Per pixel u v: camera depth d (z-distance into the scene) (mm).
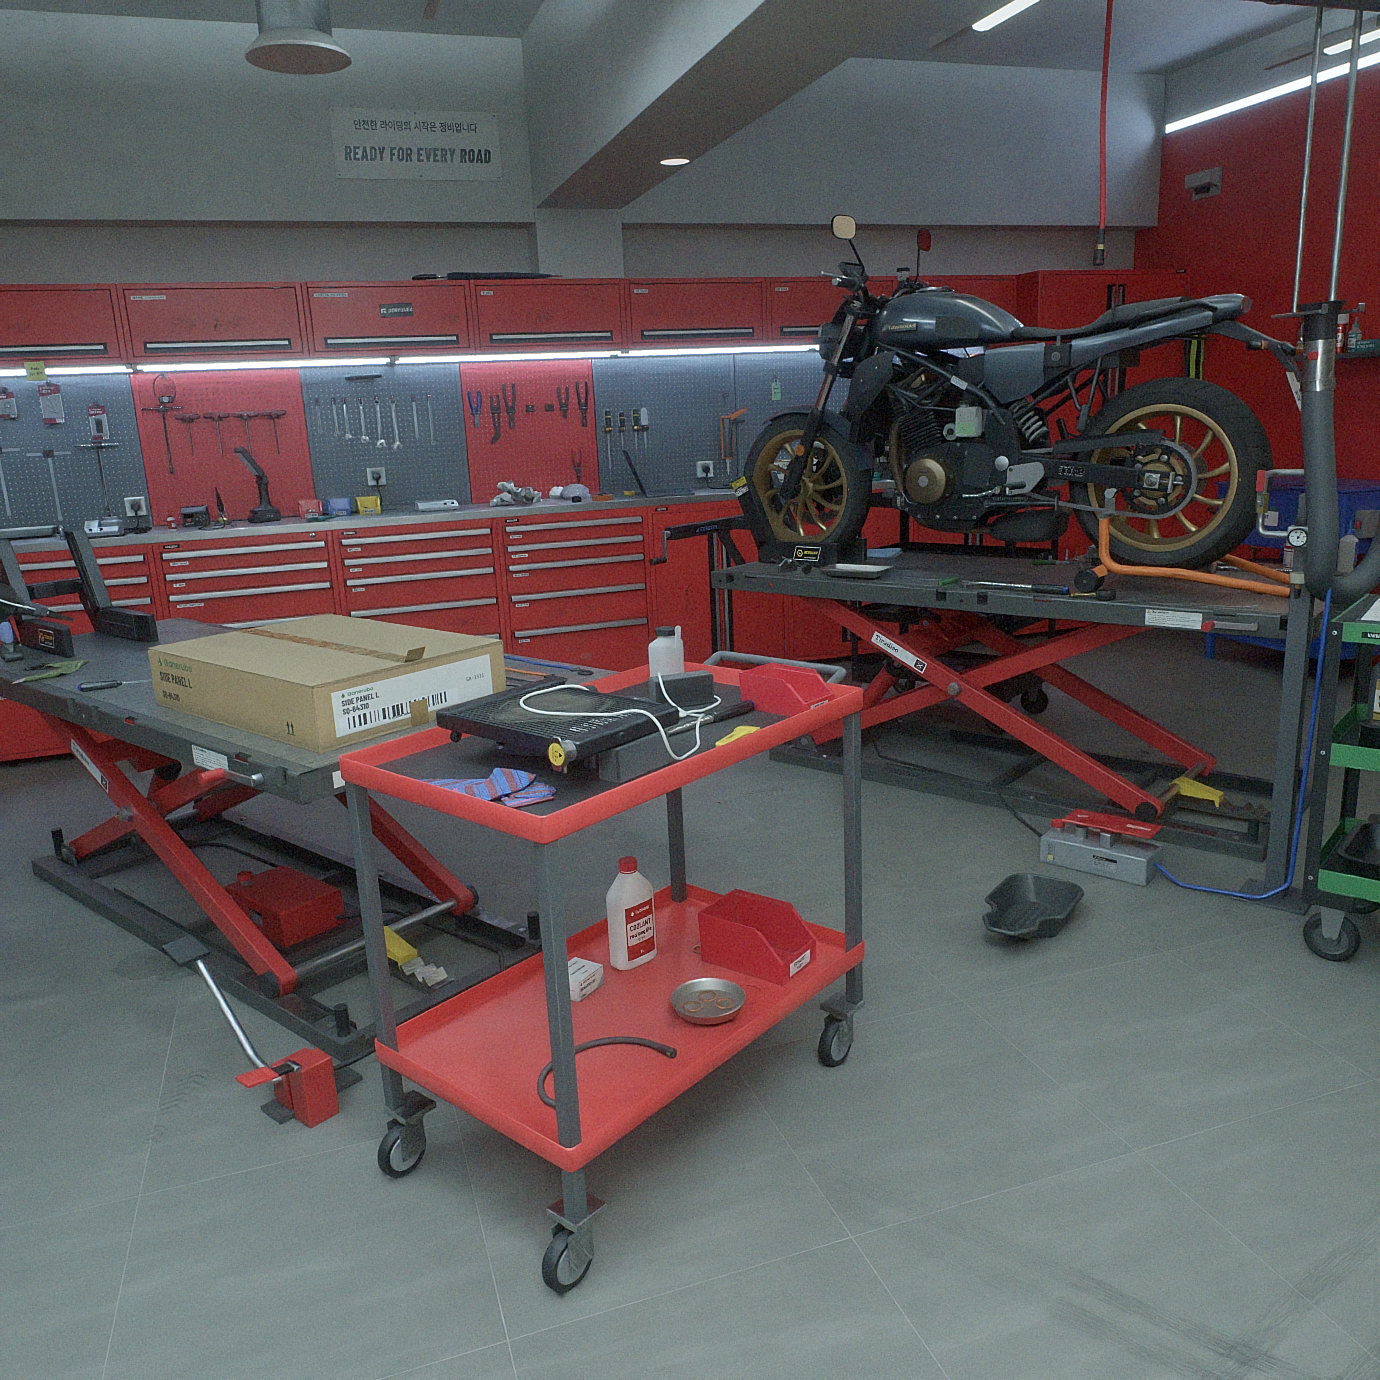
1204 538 3468
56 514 5128
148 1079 2499
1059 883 3120
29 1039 2688
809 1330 1742
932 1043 2497
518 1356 1719
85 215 4774
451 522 5268
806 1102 2308
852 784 2292
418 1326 1785
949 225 6087
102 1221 2056
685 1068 1963
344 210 5092
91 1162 2224
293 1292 1867
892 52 5651
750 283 5675
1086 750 4302
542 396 5724
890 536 6038
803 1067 2430
